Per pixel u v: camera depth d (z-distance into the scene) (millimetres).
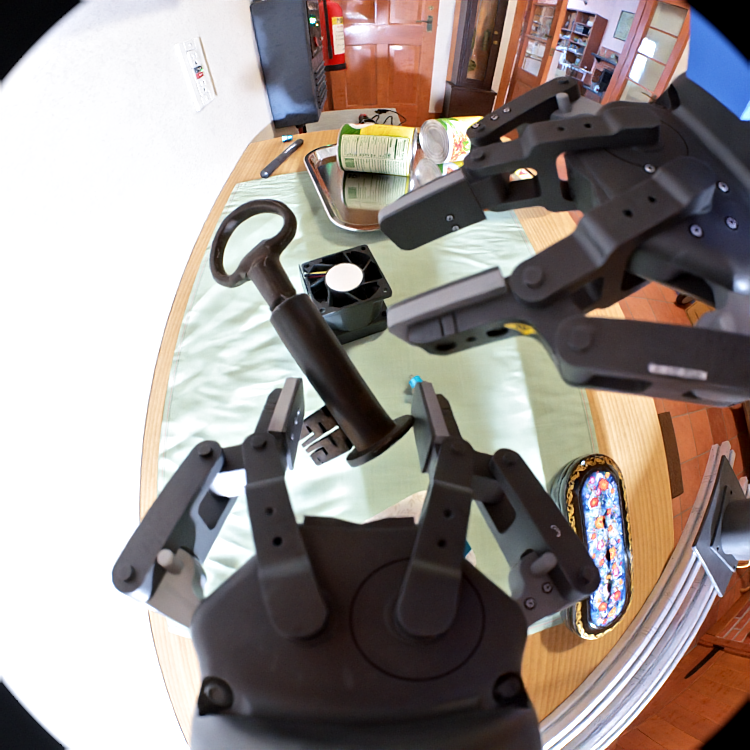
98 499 155
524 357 257
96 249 157
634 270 59
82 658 69
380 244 306
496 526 93
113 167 148
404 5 891
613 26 1658
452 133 318
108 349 187
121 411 202
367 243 307
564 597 58
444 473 89
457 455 95
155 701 106
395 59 1347
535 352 260
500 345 262
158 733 79
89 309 160
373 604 55
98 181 136
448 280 288
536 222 336
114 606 129
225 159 365
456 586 52
